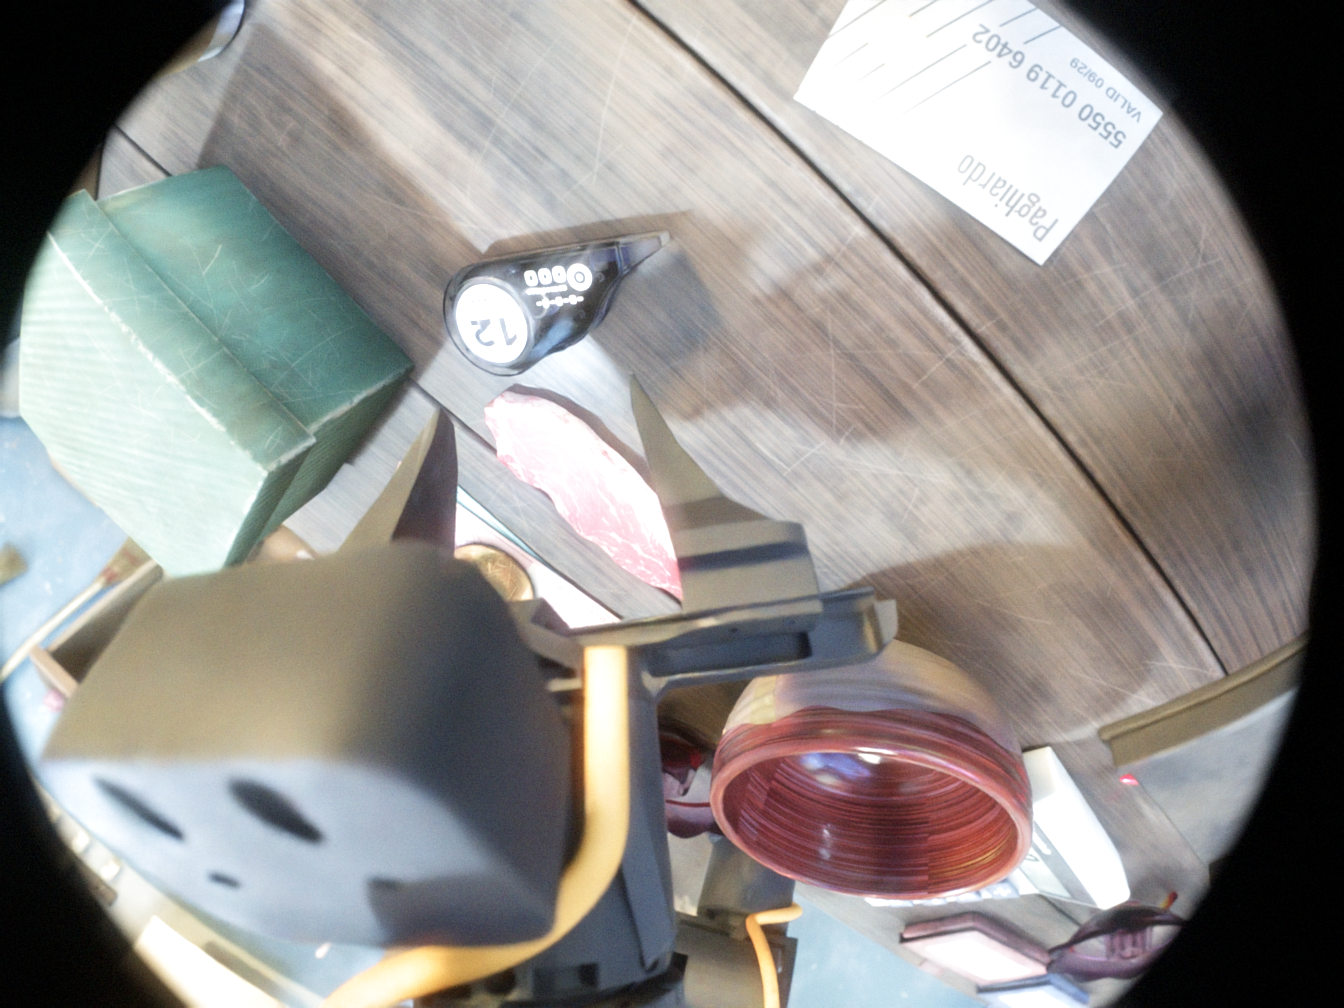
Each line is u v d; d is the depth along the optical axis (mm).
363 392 221
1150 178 132
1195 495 176
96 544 1507
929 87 139
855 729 183
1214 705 97
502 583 288
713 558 124
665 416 225
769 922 338
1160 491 180
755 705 216
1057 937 375
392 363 237
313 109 191
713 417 219
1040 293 160
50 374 189
